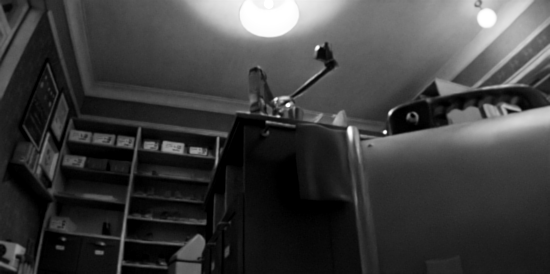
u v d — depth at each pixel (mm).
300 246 1122
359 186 306
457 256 261
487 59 3380
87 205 3328
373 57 3820
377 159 354
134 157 3486
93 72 3878
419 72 4045
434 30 3412
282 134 1323
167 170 3880
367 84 4266
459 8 3119
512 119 342
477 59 3529
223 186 1864
